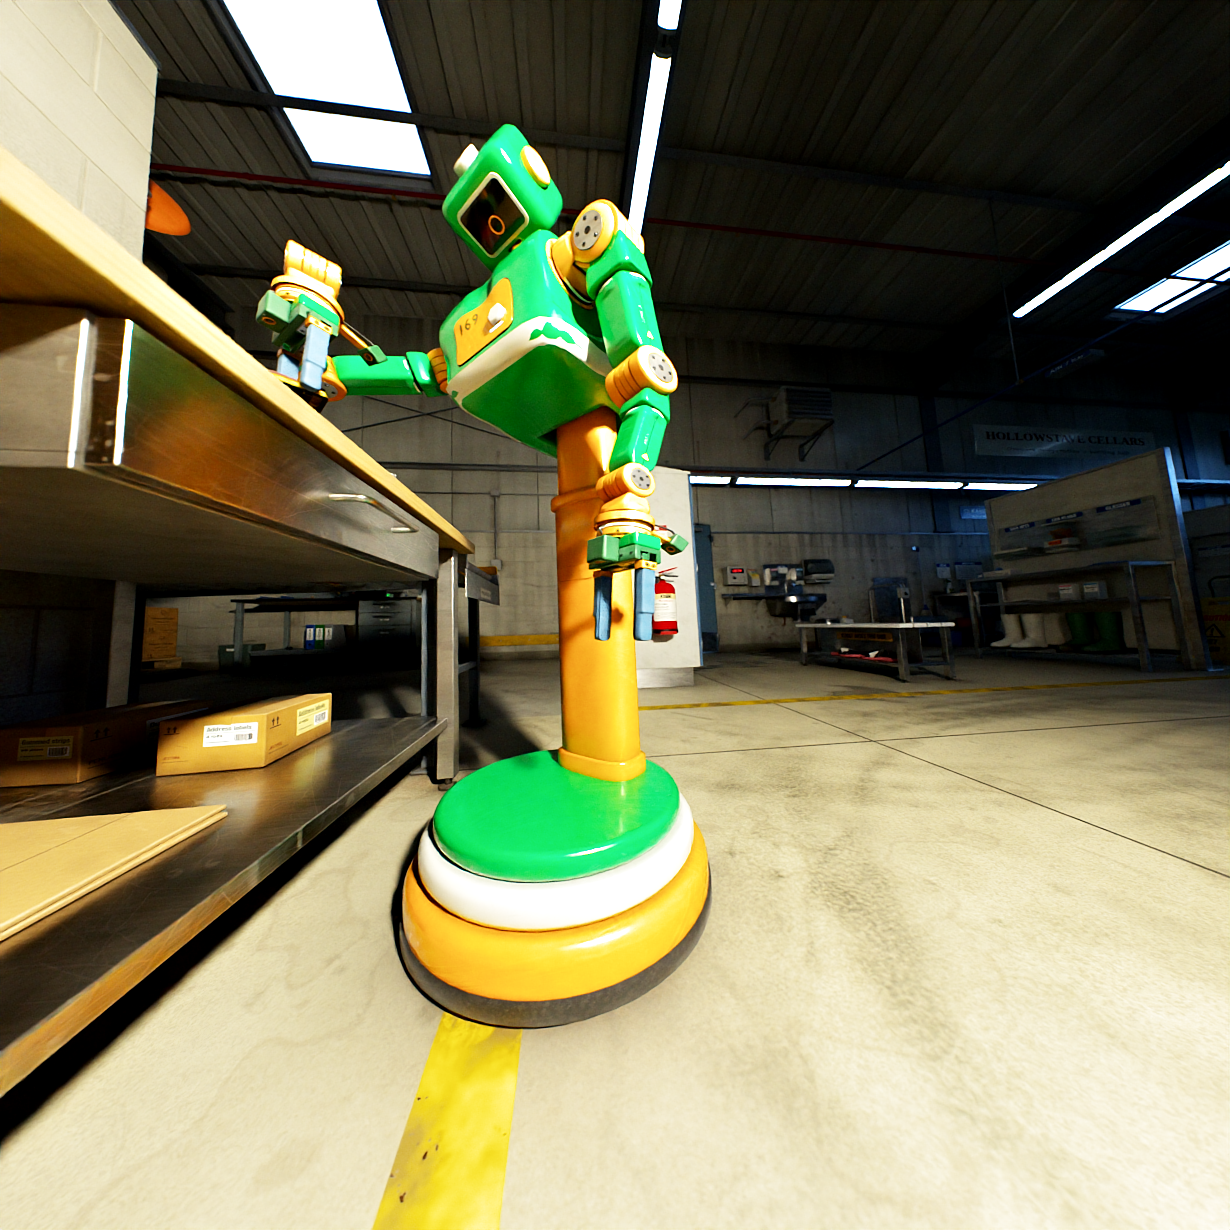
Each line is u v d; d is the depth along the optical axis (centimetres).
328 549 42.6
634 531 39.2
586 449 64.3
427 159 299.1
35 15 78.8
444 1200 24.5
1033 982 37.9
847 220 354.7
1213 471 580.9
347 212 339.0
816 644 472.6
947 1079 30.2
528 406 60.4
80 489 23.6
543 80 260.1
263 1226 23.6
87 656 83.7
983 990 37.2
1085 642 270.7
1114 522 264.2
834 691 192.1
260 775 55.3
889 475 505.3
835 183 326.1
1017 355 549.0
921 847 60.5
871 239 375.2
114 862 33.1
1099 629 261.8
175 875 32.7
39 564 47.0
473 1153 26.6
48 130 80.2
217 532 34.3
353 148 302.8
